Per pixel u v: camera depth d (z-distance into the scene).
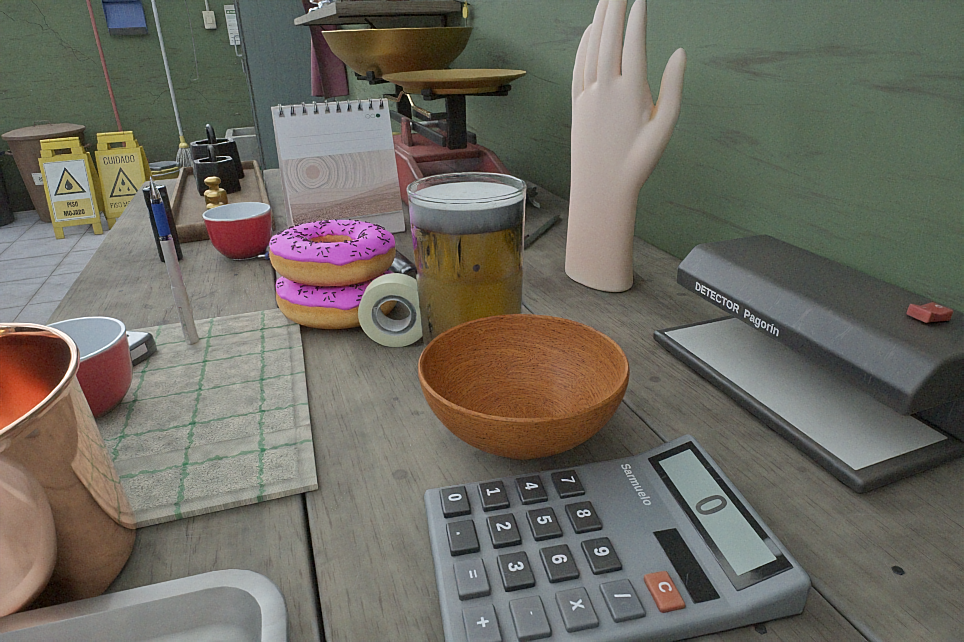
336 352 0.467
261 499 0.317
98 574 0.258
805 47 0.451
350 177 0.699
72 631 0.229
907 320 0.322
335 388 0.420
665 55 0.608
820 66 0.442
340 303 0.474
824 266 0.396
